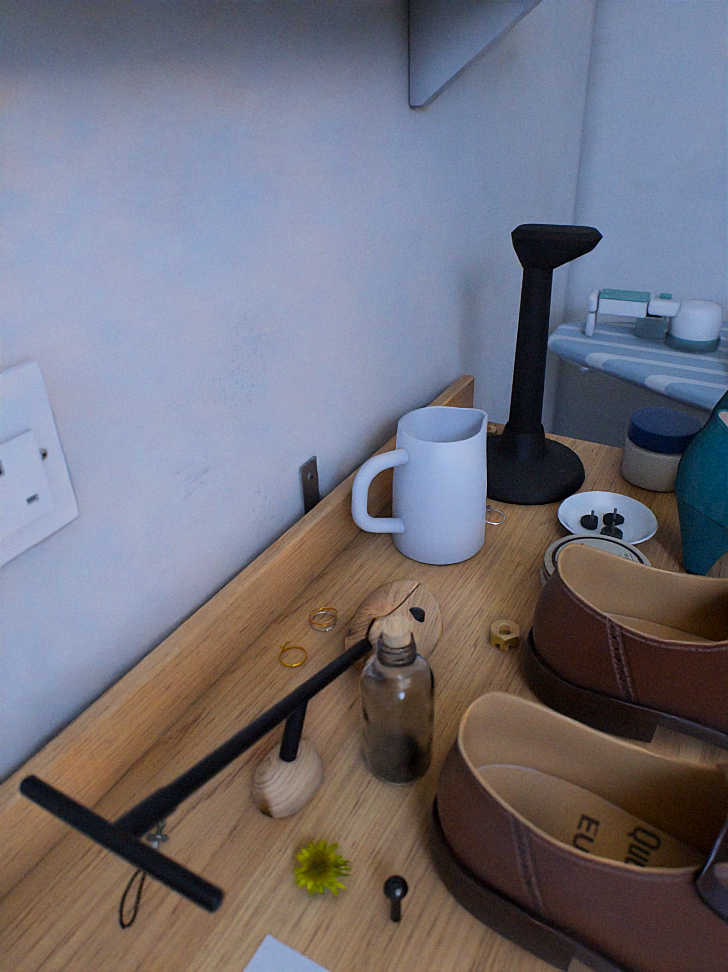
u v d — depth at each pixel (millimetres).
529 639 449
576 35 916
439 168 652
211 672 456
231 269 433
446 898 338
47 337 331
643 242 1074
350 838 367
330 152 496
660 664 386
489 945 319
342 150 508
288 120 448
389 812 379
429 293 693
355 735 424
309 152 475
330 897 340
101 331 358
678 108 973
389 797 387
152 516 421
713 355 872
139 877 351
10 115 290
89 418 364
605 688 408
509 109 769
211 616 445
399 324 651
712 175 990
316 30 452
